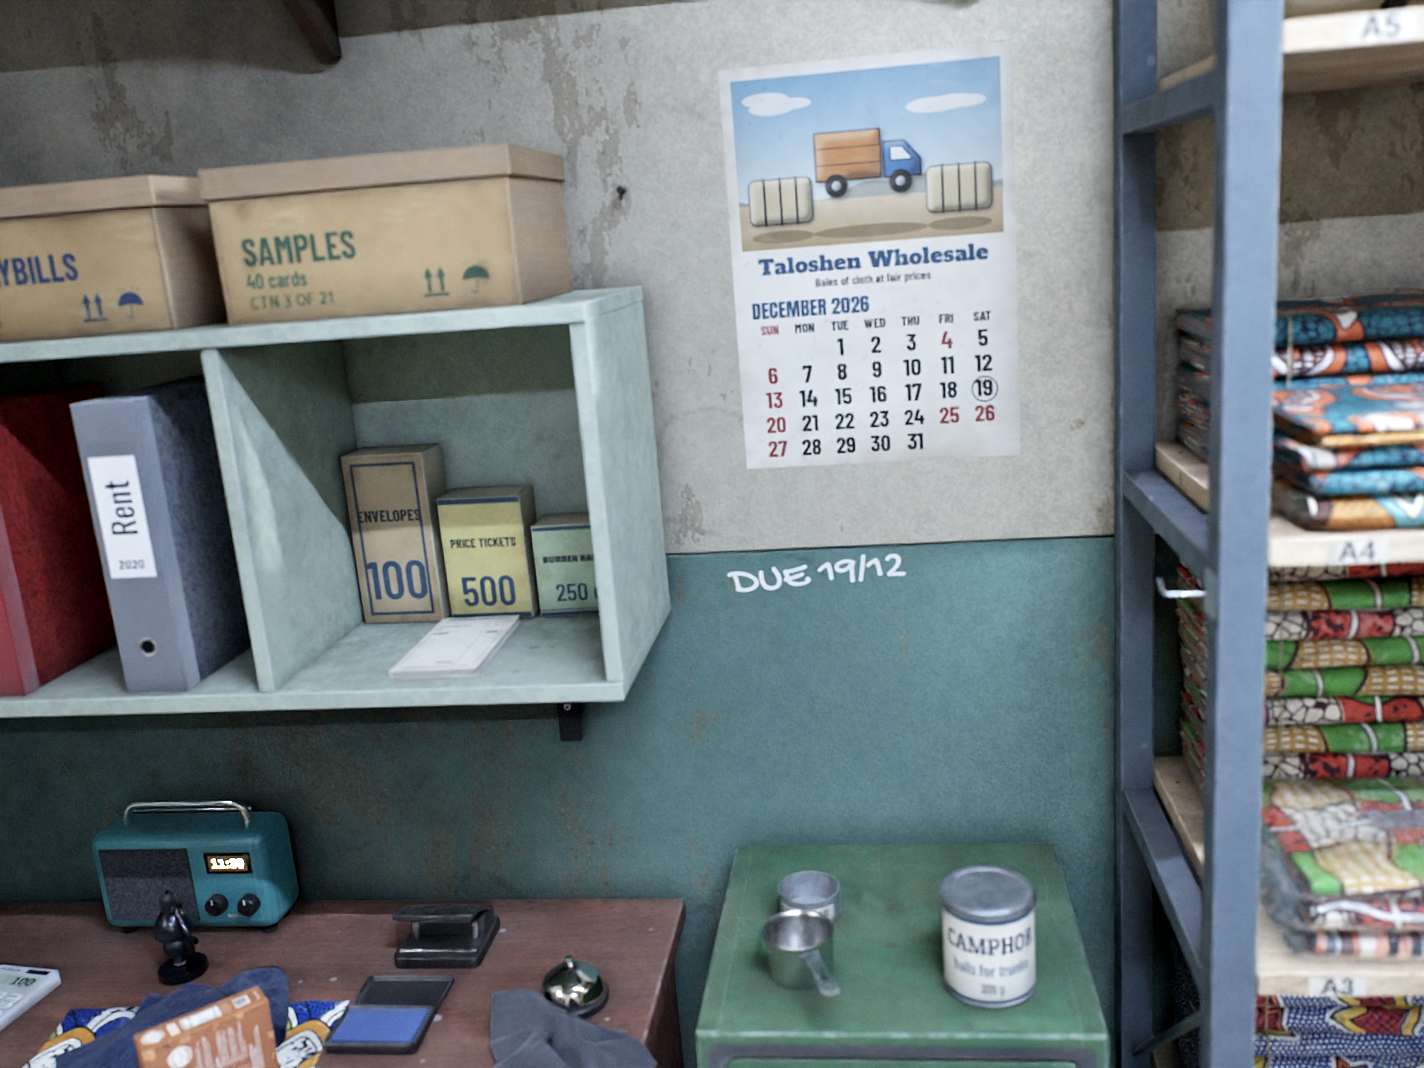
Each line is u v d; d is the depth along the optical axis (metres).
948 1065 1.266
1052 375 1.505
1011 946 1.274
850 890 1.539
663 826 1.715
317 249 1.284
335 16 1.500
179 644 1.383
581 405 1.251
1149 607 1.507
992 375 1.512
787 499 1.582
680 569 1.622
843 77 1.450
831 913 1.467
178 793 1.797
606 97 1.489
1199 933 1.247
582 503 1.600
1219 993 1.143
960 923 1.281
